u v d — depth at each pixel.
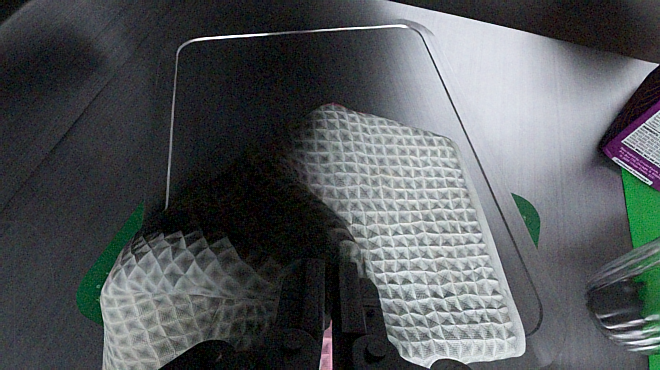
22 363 0.222
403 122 0.290
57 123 0.301
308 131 0.248
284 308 0.106
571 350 0.241
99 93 0.338
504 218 0.249
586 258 0.276
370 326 0.102
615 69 0.390
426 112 0.297
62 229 0.268
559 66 0.388
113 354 0.189
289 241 0.144
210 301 0.200
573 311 0.255
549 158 0.323
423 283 0.215
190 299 0.197
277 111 0.290
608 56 0.401
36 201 0.279
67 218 0.273
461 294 0.216
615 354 0.241
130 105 0.332
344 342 0.095
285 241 0.145
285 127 0.250
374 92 0.306
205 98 0.294
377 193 0.240
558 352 0.211
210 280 0.151
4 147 0.261
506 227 0.247
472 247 0.234
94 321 0.234
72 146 0.306
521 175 0.312
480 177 0.267
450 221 0.242
